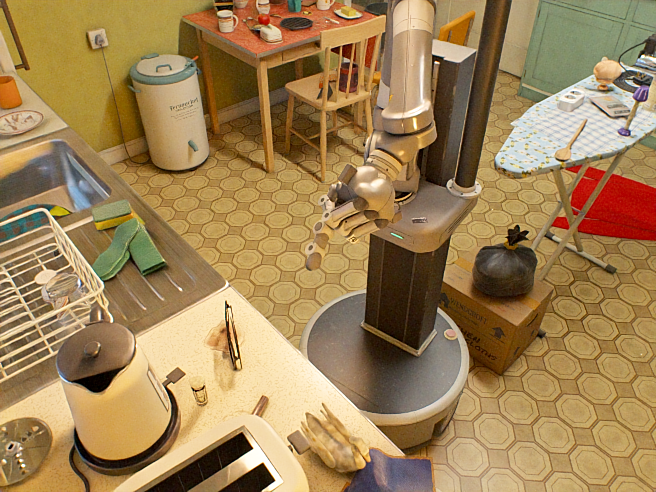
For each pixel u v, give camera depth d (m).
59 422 0.981
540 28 3.672
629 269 2.605
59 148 1.775
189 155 3.161
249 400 1.018
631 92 2.063
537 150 1.741
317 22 3.040
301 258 2.665
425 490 0.887
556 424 1.978
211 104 3.450
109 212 1.415
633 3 3.170
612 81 2.030
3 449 0.927
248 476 0.722
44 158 1.769
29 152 1.730
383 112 0.949
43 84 2.846
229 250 2.710
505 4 1.104
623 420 1.989
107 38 2.945
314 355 1.889
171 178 3.198
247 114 3.806
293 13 3.158
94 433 0.855
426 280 1.669
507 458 1.879
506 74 4.328
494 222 2.881
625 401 2.050
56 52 2.810
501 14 1.116
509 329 1.980
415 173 1.372
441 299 2.178
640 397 2.063
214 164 3.313
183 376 1.013
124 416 0.845
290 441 0.780
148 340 1.126
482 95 1.233
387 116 0.929
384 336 1.944
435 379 1.813
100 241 1.379
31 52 2.733
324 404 0.928
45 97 2.885
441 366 1.854
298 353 1.102
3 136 1.771
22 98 1.984
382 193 0.893
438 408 1.736
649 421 1.986
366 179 0.903
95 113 3.108
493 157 3.376
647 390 2.087
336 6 3.256
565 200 2.142
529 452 1.896
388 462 0.919
